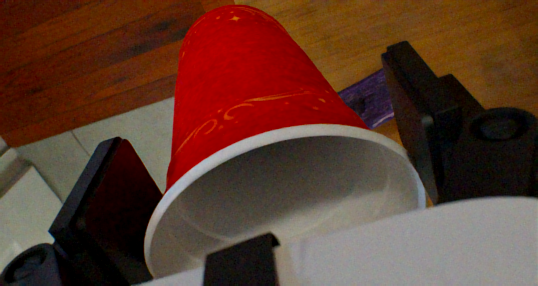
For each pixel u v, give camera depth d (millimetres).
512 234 51
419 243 54
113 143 125
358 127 105
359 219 154
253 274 58
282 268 58
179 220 143
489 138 78
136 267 113
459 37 312
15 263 96
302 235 165
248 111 116
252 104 118
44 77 1285
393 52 111
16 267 96
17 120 1387
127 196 120
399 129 127
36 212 1441
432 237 54
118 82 1261
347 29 319
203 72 147
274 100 119
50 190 1513
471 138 78
